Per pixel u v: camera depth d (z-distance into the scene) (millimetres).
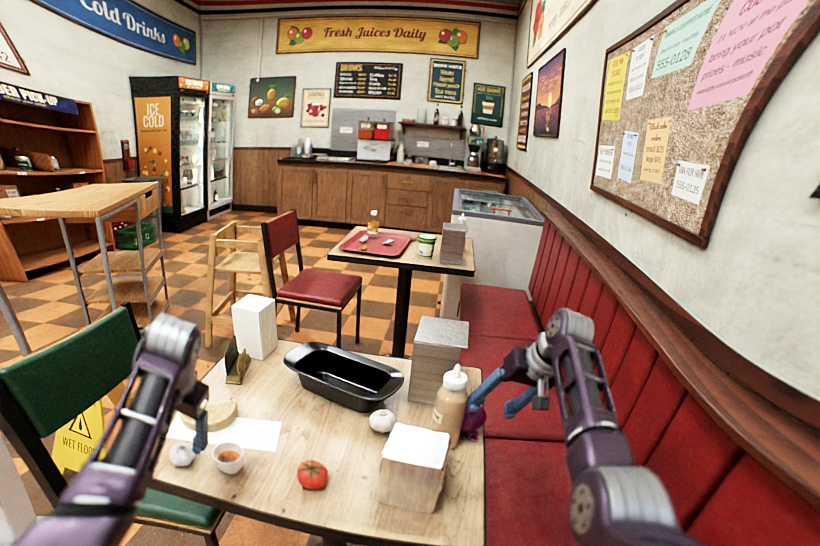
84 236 3828
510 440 1237
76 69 3552
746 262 698
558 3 2410
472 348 1795
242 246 2234
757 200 690
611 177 1483
